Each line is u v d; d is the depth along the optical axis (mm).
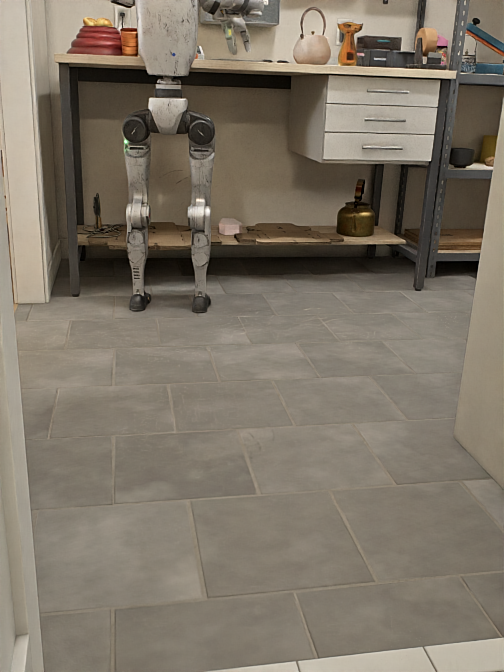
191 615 1139
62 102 2546
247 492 1494
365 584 1228
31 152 2512
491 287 1562
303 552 1305
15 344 747
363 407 1915
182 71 2366
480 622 1148
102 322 2517
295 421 1819
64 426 1746
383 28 3311
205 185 2559
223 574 1238
